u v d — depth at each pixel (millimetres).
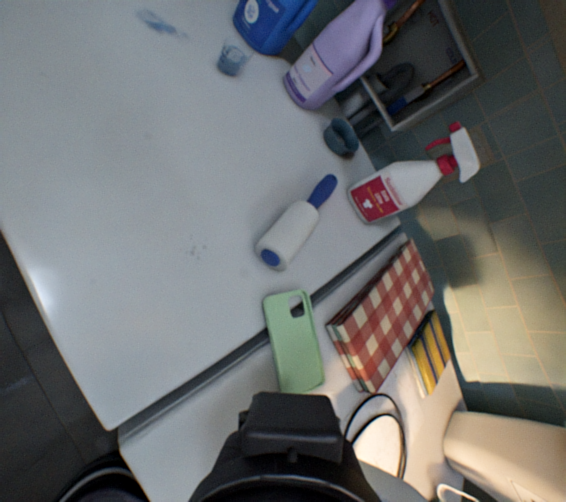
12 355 807
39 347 854
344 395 399
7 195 219
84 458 845
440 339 579
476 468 470
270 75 495
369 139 673
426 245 670
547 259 461
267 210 402
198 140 364
